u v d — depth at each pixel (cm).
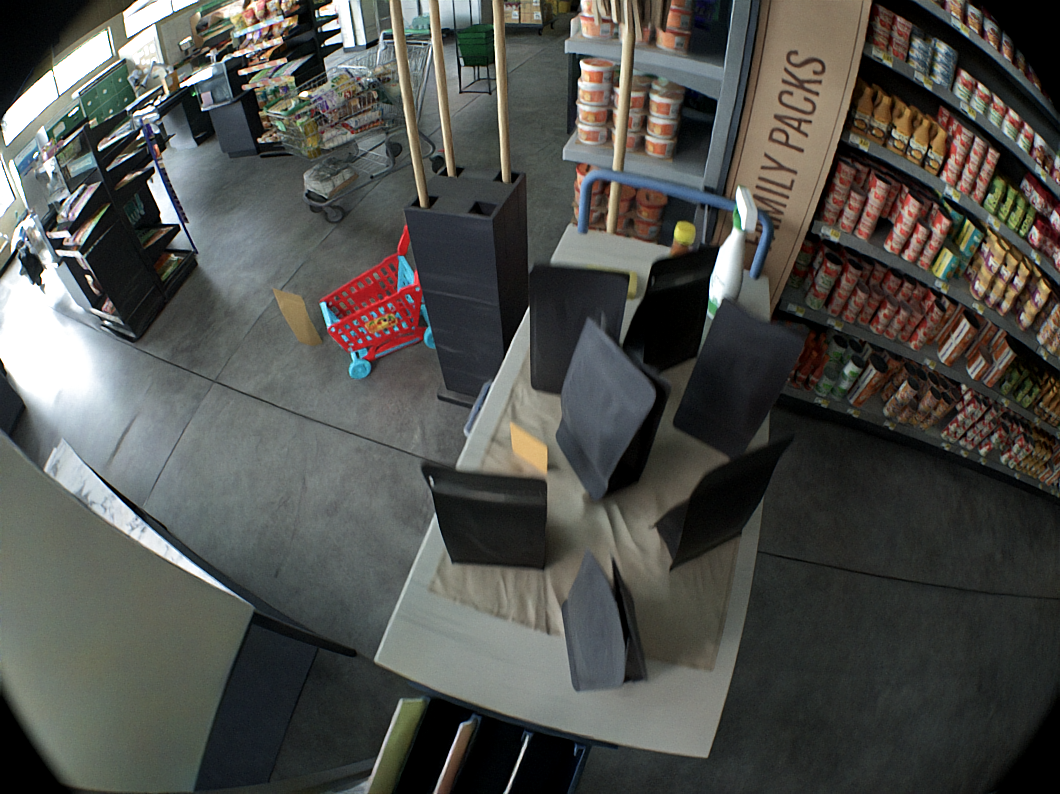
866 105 84.0
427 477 52.3
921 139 81.1
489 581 67.1
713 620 62.6
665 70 95.4
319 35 261.3
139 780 37.8
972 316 116.7
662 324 78.0
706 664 58.9
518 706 56.9
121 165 158.5
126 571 45.5
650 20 64.7
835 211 112.5
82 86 363.5
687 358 87.8
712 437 77.2
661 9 61.2
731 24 77.3
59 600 31.5
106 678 37.9
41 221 148.5
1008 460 142.3
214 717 66.3
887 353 153.0
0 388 159.7
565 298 68.5
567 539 70.5
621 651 39.5
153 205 281.9
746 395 66.9
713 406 71.9
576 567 68.1
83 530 37.4
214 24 605.4
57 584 31.6
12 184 303.7
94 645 36.9
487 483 50.8
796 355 59.8
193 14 529.0
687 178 120.1
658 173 122.2
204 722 61.1
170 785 46.0
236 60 260.9
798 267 143.1
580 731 54.7
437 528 71.6
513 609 64.7
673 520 64.9
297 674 110.4
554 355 76.6
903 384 150.8
